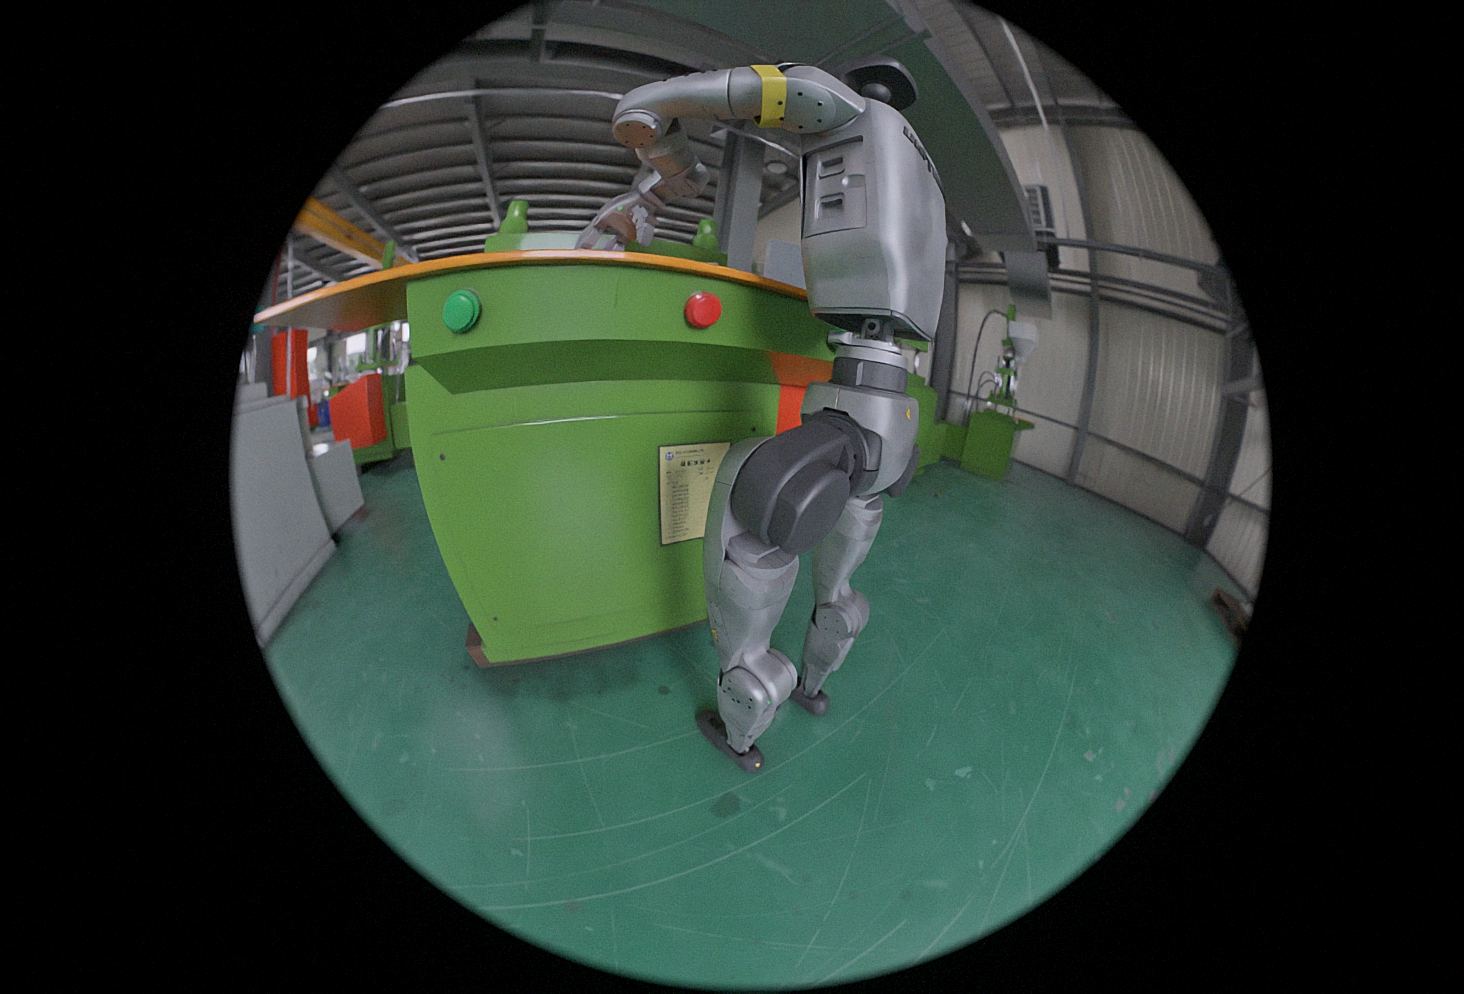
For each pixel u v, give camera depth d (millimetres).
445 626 577
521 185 5110
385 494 1121
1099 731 259
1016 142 1925
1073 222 1969
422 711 292
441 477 336
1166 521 1599
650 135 183
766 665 371
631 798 345
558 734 440
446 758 230
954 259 4220
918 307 245
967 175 1131
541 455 441
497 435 385
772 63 1168
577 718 502
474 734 331
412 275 129
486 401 361
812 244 242
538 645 527
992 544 1487
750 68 108
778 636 891
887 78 135
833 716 605
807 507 237
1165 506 1630
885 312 238
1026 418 4008
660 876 185
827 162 197
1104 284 1985
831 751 504
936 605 1020
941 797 321
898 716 580
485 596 428
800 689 648
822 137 179
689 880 187
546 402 425
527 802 246
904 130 140
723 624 352
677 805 352
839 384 309
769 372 572
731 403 621
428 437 309
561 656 663
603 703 568
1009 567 1240
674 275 314
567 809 271
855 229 204
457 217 5014
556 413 441
